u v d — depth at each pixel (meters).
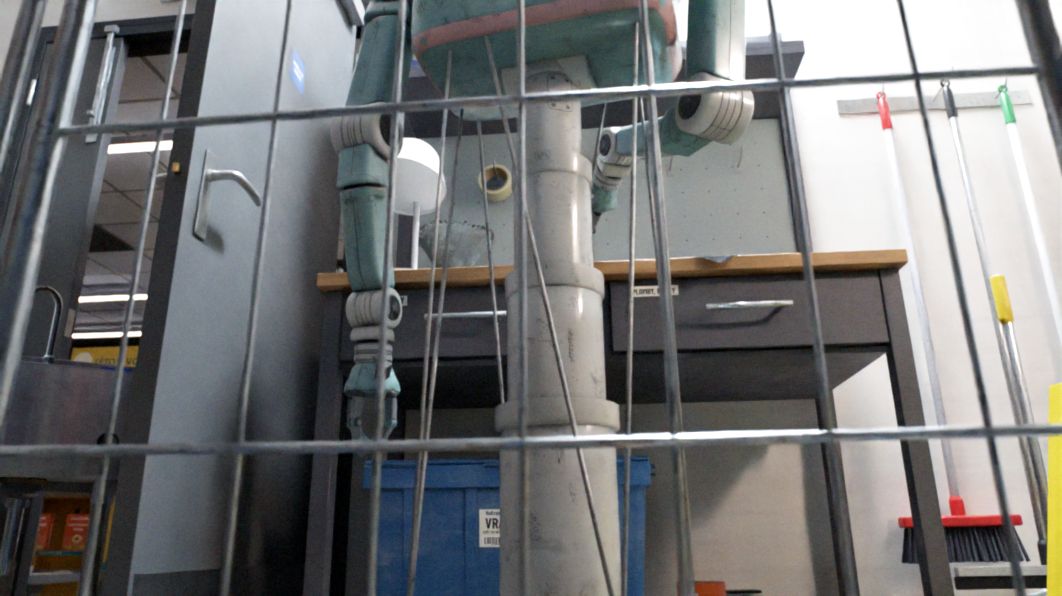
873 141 2.280
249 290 1.665
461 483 1.547
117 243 6.979
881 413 2.021
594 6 1.099
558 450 0.957
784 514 1.964
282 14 1.901
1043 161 2.205
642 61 1.189
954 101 2.175
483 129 2.317
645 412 2.086
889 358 1.480
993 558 1.809
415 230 1.823
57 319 2.102
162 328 1.308
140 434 1.249
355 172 1.179
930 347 2.004
